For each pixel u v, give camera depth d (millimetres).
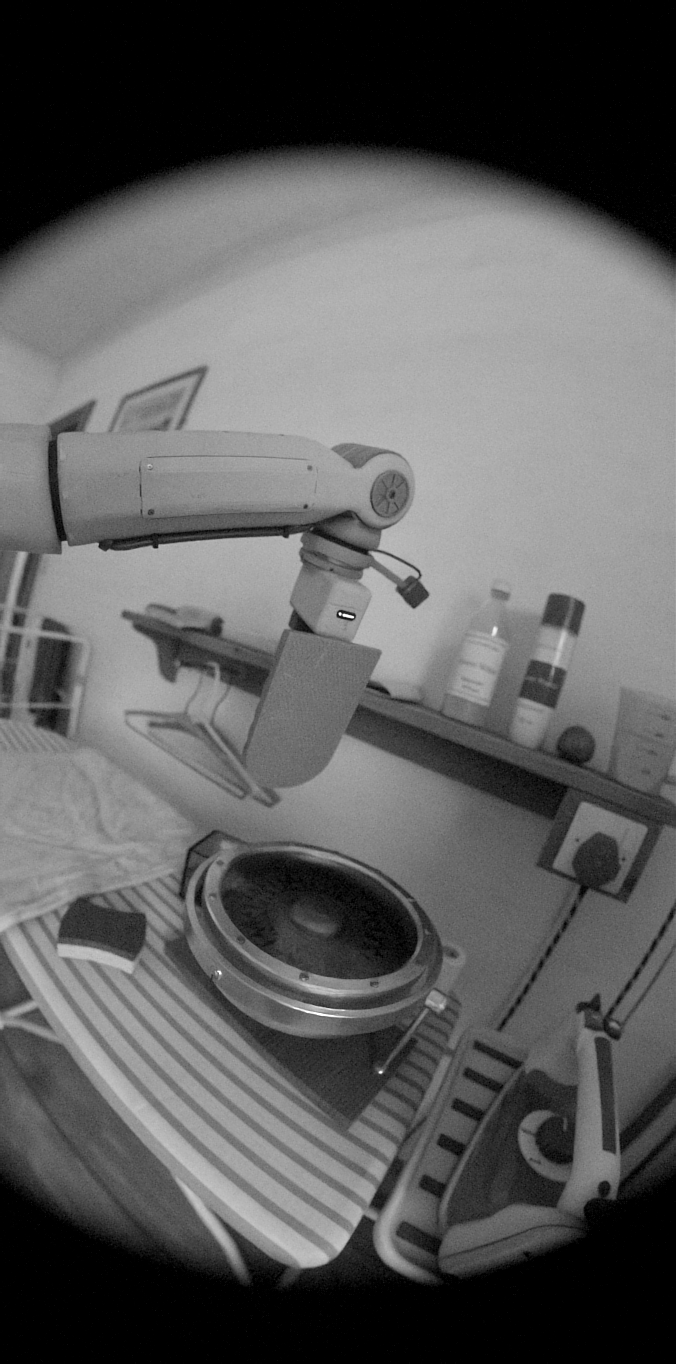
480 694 532
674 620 487
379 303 729
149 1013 301
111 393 1358
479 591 638
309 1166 204
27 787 575
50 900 376
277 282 905
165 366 1154
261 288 938
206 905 290
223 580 920
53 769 670
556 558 576
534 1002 565
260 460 244
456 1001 435
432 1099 635
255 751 376
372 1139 237
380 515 314
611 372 502
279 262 910
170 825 650
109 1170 535
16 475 168
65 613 1350
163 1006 315
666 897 479
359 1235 532
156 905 453
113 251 921
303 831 796
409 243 685
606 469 526
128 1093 219
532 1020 562
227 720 899
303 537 343
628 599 522
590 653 553
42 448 173
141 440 207
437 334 662
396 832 702
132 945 346
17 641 1581
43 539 200
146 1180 546
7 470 164
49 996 271
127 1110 208
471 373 632
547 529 581
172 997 330
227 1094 249
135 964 344
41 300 1173
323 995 241
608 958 514
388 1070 301
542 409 571
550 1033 315
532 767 443
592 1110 175
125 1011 292
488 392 618
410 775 692
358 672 372
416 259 678
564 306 526
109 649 1163
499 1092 306
